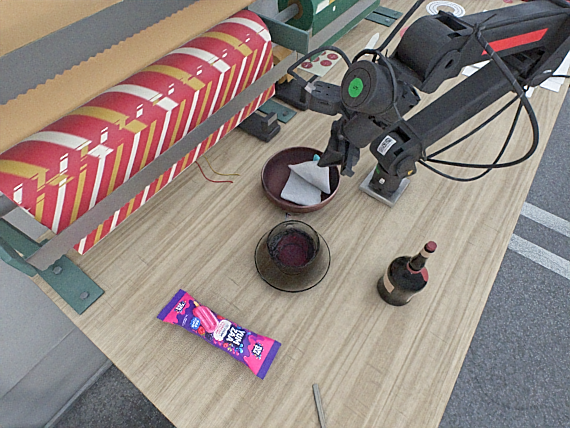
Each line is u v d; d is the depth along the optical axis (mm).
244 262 581
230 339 476
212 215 637
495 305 1407
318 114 806
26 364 910
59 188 406
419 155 567
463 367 1270
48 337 928
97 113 432
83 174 423
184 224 625
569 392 1223
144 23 356
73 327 995
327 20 742
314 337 510
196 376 479
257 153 731
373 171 684
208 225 624
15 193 376
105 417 1171
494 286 1455
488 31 401
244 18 574
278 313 531
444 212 644
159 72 483
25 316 824
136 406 1191
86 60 326
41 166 391
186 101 507
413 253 593
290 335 512
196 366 486
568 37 452
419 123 545
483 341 1324
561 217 1664
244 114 646
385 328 519
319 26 726
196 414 452
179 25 422
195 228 620
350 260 585
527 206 1701
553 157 1898
